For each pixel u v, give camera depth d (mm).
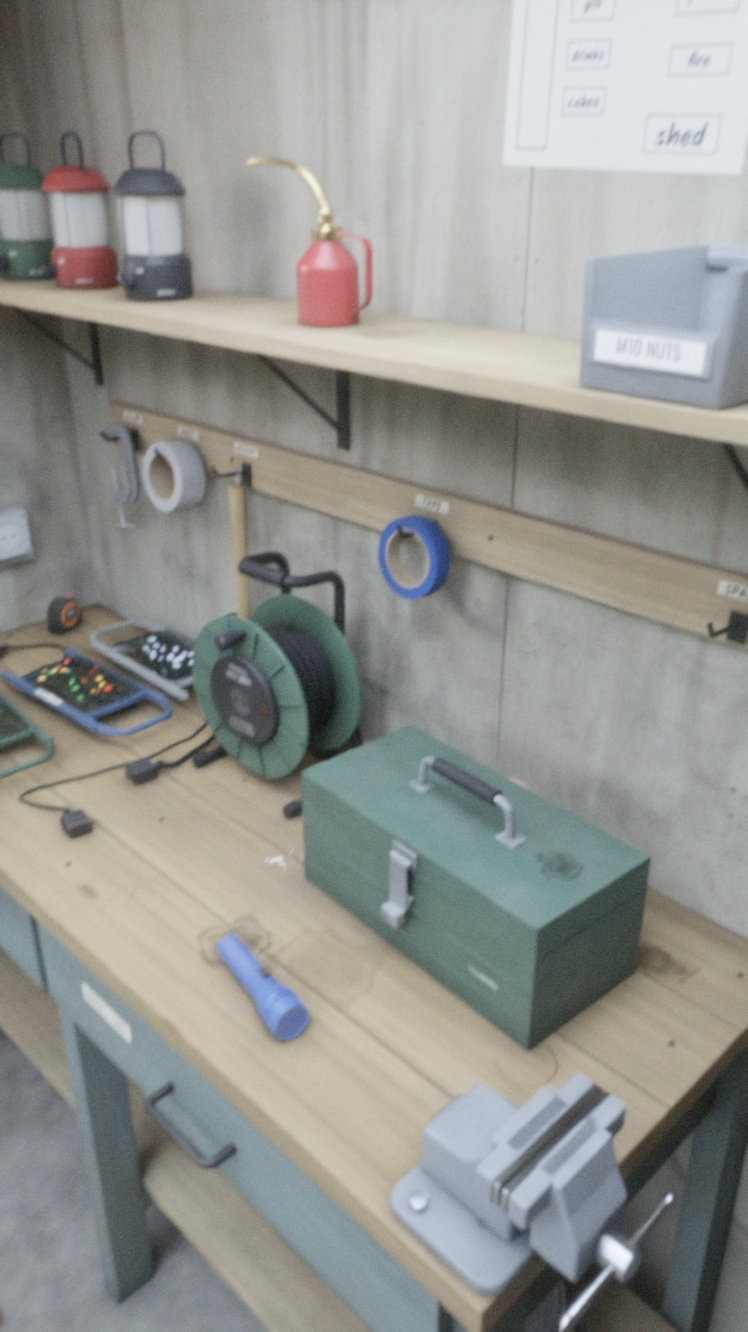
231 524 1725
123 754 1697
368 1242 1006
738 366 862
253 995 1182
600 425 1225
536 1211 845
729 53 998
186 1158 1762
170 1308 1776
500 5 1153
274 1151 1096
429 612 1533
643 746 1328
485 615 1454
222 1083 1119
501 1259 909
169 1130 1185
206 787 1608
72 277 1630
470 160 1241
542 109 1154
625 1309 1536
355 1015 1182
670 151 1066
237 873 1416
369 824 1244
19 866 1430
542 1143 883
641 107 1074
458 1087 1092
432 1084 1096
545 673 1408
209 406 1762
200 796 1587
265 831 1503
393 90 1290
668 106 1054
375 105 1316
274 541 1750
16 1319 1762
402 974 1241
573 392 953
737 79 1000
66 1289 1806
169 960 1263
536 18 1126
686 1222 1435
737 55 994
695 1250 1440
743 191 1028
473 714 1534
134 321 1418
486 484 1378
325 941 1293
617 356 915
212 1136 1204
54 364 2038
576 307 1200
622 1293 1557
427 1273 927
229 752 1624
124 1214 1716
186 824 1519
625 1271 860
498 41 1167
